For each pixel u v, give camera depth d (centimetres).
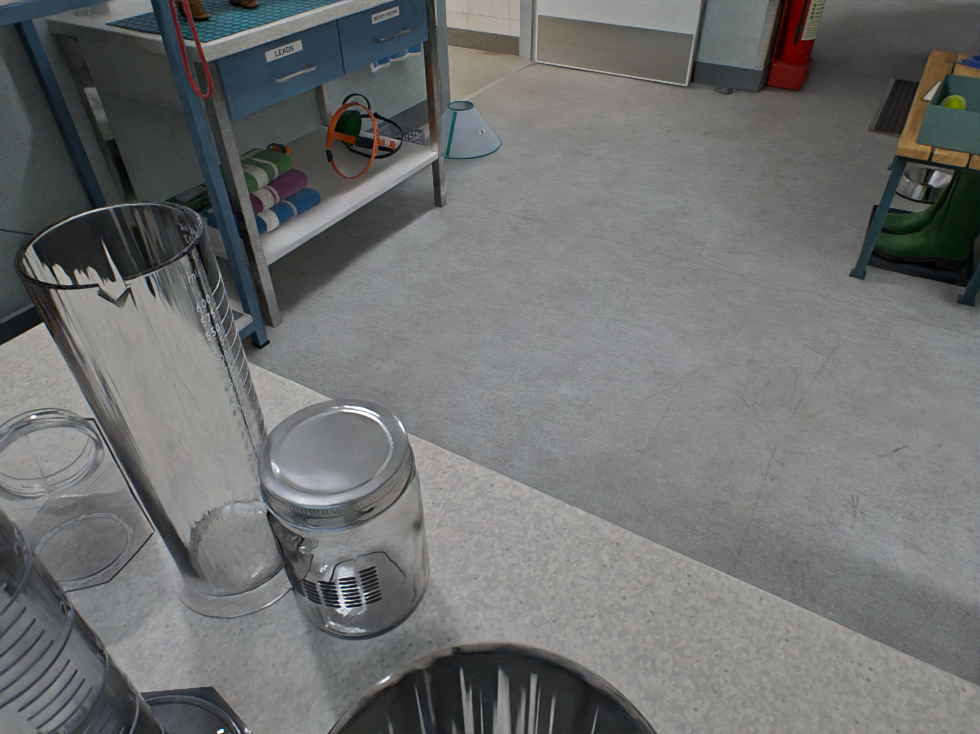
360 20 195.7
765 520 148.1
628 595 39.5
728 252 235.4
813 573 137.9
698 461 161.6
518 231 249.4
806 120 329.4
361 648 37.3
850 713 34.2
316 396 53.2
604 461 162.0
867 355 191.0
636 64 376.5
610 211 260.2
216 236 204.5
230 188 177.8
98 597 40.0
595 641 37.4
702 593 39.5
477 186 279.1
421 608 39.1
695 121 330.9
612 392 180.8
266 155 209.5
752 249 236.7
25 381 55.2
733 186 275.1
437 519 43.9
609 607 38.9
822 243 239.0
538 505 44.6
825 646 36.9
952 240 218.5
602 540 42.4
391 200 270.5
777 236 243.4
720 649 36.9
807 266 227.5
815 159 294.1
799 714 34.2
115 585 40.6
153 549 42.5
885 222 241.3
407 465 32.4
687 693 35.1
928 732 33.5
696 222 252.4
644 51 370.4
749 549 142.5
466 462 47.6
